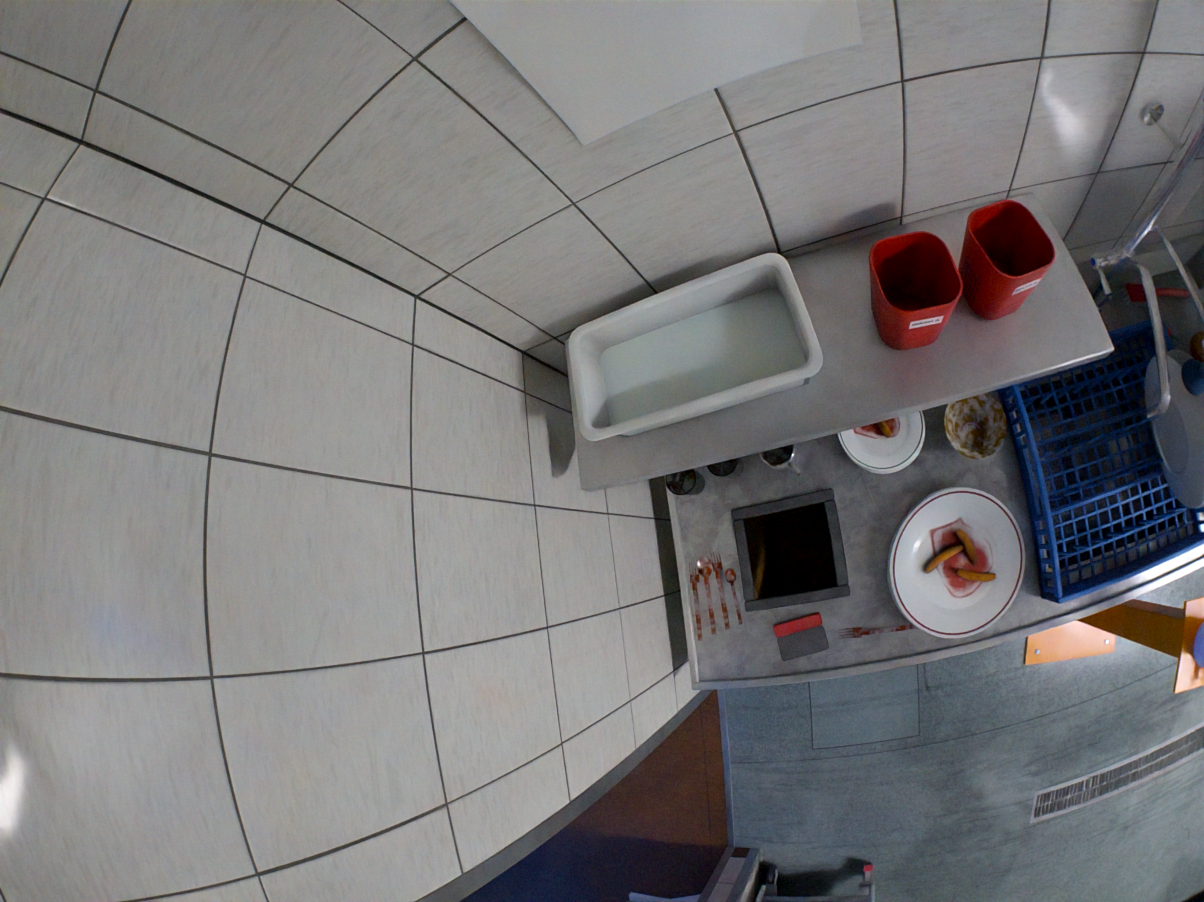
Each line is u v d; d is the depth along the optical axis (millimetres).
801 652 870
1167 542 418
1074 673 930
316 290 463
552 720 634
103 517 227
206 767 234
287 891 231
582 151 407
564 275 616
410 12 230
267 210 390
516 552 675
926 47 242
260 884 215
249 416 370
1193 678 286
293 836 268
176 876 158
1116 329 497
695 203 493
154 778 191
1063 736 877
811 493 923
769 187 465
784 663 887
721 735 1672
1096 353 335
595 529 892
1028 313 398
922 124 338
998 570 654
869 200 473
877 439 849
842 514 887
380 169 384
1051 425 637
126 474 252
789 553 1696
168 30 156
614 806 1833
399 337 570
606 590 871
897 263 448
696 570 1041
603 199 479
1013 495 680
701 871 1524
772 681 881
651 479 1205
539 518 745
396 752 403
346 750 356
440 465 586
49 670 151
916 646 740
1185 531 389
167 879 150
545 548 739
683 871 1565
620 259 593
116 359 254
